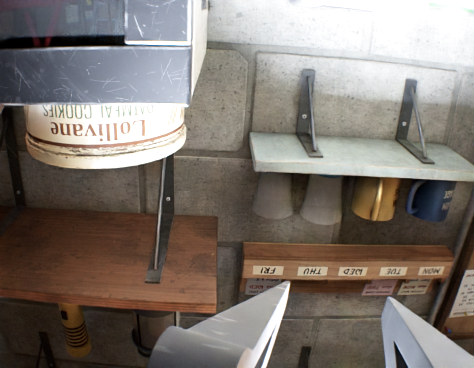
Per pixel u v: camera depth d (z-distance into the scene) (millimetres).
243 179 804
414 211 705
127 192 818
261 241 863
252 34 689
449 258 822
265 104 741
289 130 761
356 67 709
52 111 371
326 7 512
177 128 438
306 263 824
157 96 280
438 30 675
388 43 689
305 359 980
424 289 908
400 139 754
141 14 256
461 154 777
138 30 261
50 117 374
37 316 966
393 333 131
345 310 945
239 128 761
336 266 828
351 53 704
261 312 123
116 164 392
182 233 767
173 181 800
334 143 719
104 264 664
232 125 758
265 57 705
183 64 270
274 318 129
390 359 129
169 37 263
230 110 747
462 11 542
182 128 458
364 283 901
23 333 994
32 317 968
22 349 1021
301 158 640
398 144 738
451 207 829
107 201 827
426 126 753
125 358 1020
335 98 734
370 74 714
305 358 982
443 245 864
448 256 822
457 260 887
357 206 717
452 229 852
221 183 808
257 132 756
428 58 697
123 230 766
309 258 819
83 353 727
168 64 271
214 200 824
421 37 682
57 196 823
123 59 269
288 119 752
